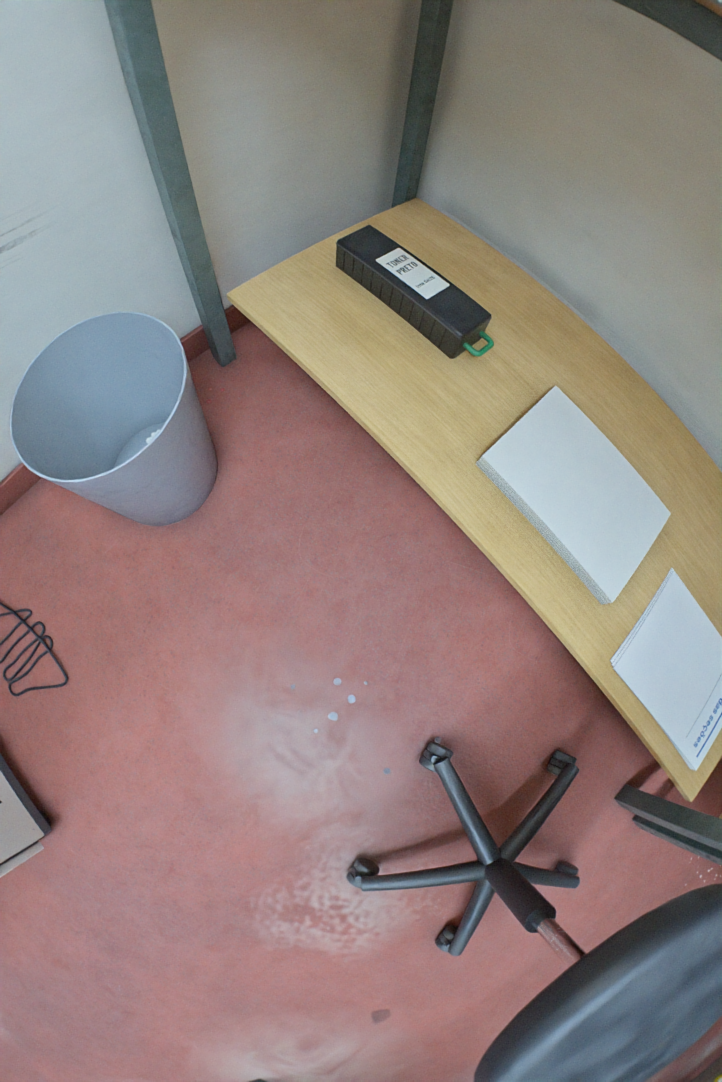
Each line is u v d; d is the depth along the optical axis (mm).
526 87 462
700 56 195
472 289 735
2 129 290
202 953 549
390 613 760
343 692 719
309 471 837
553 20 313
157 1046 430
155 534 799
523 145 568
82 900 571
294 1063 433
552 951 529
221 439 856
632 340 691
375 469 839
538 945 539
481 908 506
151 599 763
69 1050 375
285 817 650
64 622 746
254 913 586
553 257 714
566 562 584
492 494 615
